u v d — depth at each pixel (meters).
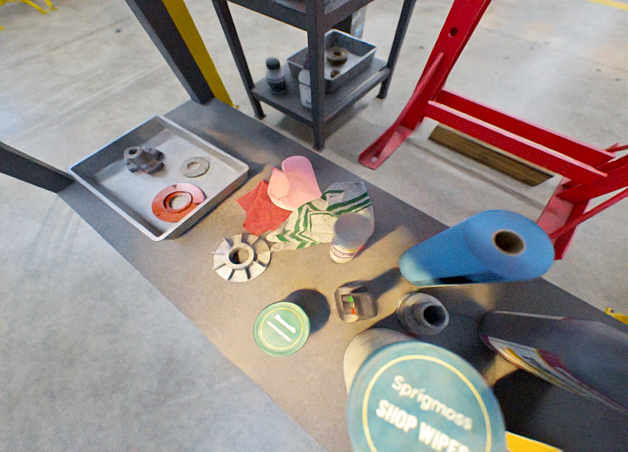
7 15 1.482
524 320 0.408
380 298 0.527
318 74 0.628
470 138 0.877
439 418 0.269
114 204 0.574
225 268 0.549
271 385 0.458
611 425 0.426
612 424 0.427
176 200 0.640
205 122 0.775
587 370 0.294
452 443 0.260
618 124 1.017
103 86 1.166
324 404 0.444
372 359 0.295
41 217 0.846
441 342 0.487
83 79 1.191
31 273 0.757
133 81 1.180
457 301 0.522
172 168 0.688
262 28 1.384
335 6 0.527
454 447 0.258
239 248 0.568
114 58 1.268
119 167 0.692
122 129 1.035
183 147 0.723
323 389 0.454
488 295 0.527
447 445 0.259
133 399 0.609
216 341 0.492
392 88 1.136
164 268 0.562
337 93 0.890
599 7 1.450
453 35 0.701
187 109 0.803
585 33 1.327
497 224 0.306
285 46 1.301
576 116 1.041
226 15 0.667
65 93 1.145
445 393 0.280
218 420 0.588
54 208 0.862
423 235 0.592
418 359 0.295
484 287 0.535
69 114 1.080
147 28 0.594
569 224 0.716
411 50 1.272
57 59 1.269
